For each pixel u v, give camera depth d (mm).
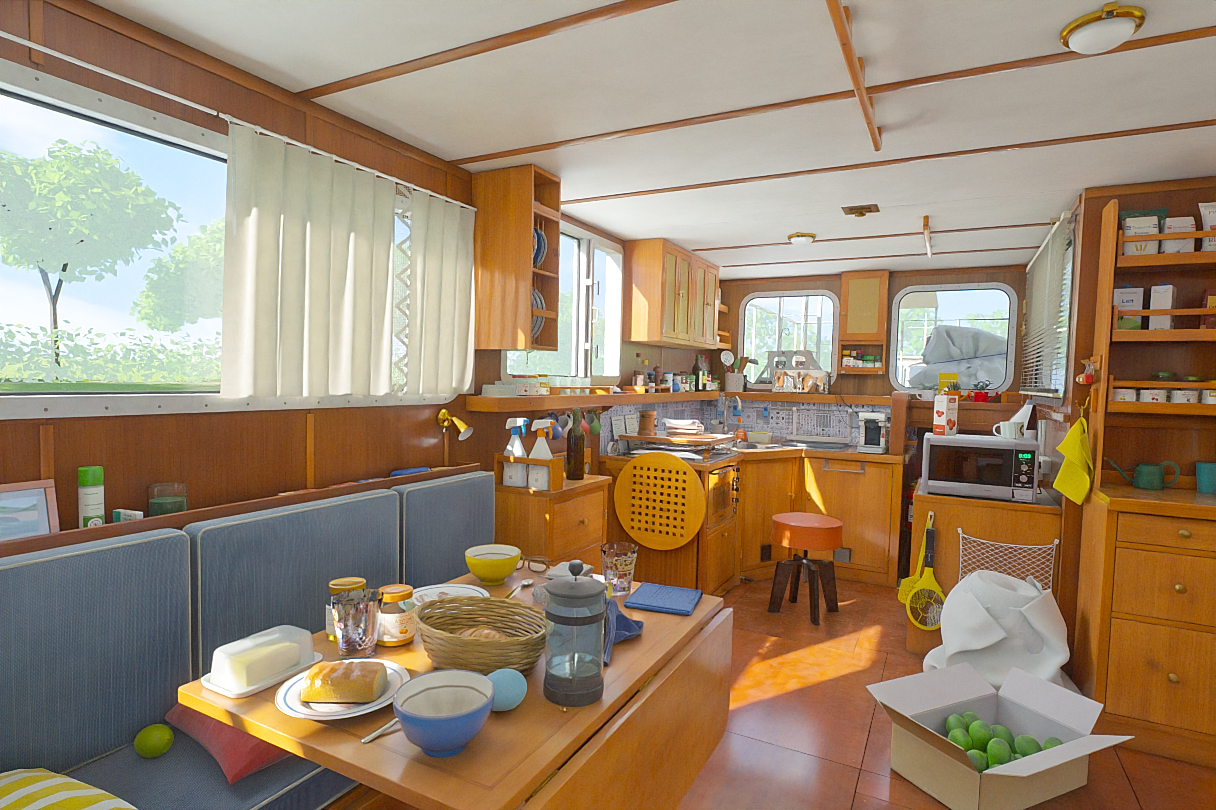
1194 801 1944
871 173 2441
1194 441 2435
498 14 1423
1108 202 2528
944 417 3023
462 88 1796
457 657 1069
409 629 1214
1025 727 2185
